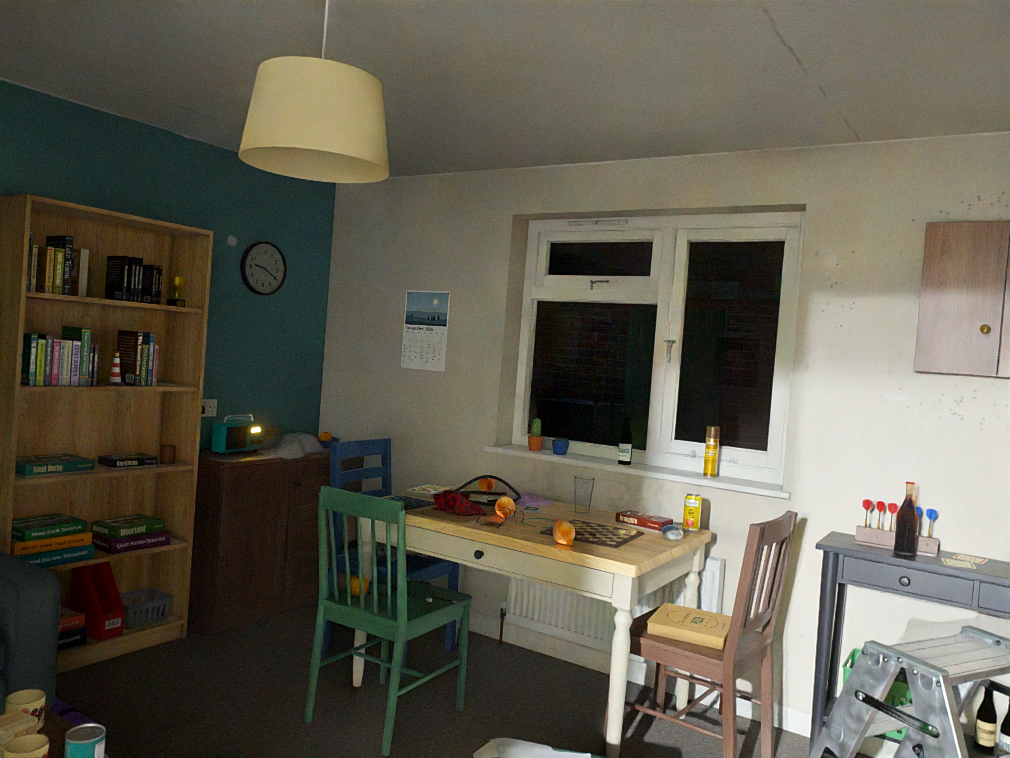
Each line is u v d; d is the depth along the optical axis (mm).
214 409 3986
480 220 4014
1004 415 2775
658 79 2542
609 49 2327
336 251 4561
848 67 2325
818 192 3129
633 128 3095
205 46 2555
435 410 4145
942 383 2881
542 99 2828
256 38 2452
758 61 2332
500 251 3944
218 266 3951
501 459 3914
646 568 2618
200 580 3672
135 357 3356
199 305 3579
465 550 2953
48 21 2443
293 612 4047
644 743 2938
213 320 3951
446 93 2843
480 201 4017
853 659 2966
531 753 2088
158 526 3515
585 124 3091
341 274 4535
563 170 3758
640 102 2780
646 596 3381
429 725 2950
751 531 2544
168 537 3519
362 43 2427
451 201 4117
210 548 3638
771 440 3376
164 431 3701
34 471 3014
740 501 3270
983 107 2571
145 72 2865
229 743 2712
